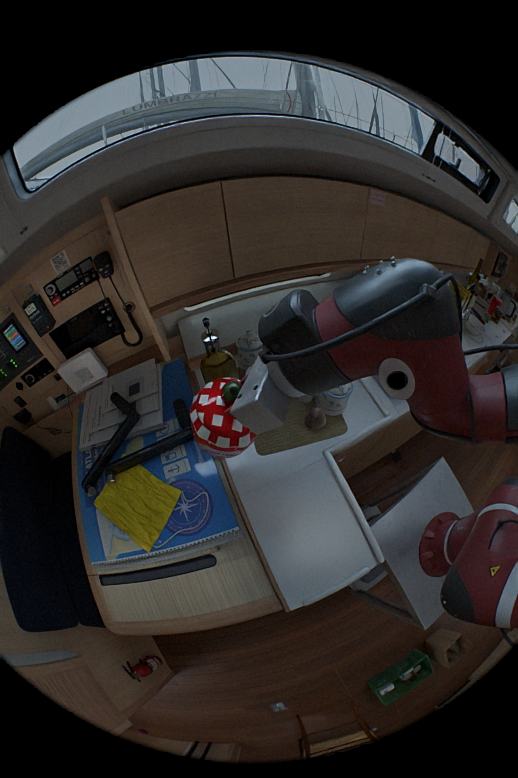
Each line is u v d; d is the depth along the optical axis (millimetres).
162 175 291
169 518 490
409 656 522
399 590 414
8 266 240
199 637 863
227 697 546
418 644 585
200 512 497
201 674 678
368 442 656
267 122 177
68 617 392
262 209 456
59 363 658
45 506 663
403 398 179
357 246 629
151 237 420
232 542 472
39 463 729
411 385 166
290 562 417
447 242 659
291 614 940
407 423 767
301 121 173
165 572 439
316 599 350
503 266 772
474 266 854
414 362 154
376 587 952
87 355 636
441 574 371
